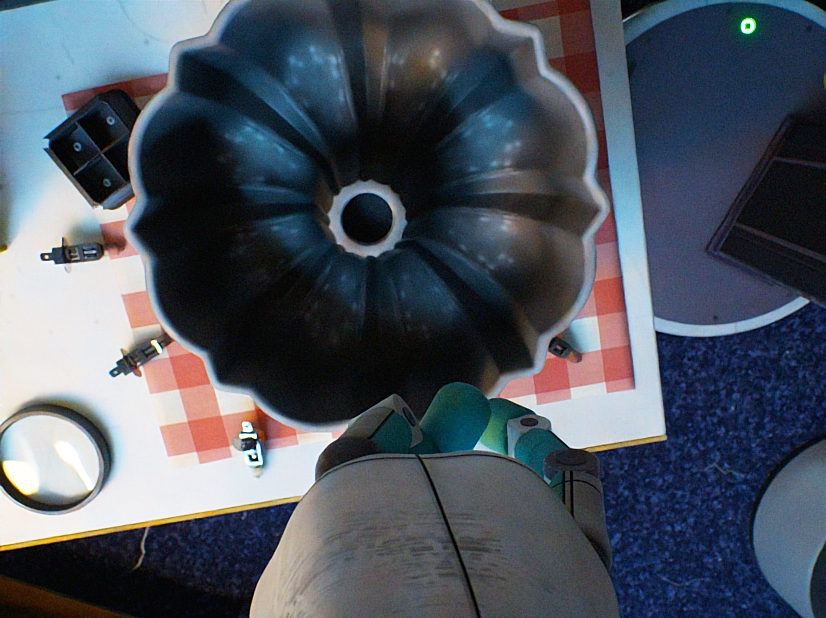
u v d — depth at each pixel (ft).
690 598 5.330
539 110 1.534
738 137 3.724
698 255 3.880
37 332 1.792
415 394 1.581
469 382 1.573
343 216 1.448
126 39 1.619
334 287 1.734
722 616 5.369
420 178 1.573
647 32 3.595
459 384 0.735
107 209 1.684
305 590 0.450
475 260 1.713
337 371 1.688
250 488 1.900
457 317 1.724
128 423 1.854
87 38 1.619
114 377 1.767
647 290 1.766
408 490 0.482
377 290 1.742
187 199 1.577
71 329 1.790
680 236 3.854
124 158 1.640
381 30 1.541
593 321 1.781
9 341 1.798
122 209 1.710
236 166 1.652
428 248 1.696
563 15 1.603
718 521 5.169
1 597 4.706
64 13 1.606
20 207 1.714
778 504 4.889
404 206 1.393
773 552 4.887
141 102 1.649
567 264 1.516
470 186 1.676
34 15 1.607
